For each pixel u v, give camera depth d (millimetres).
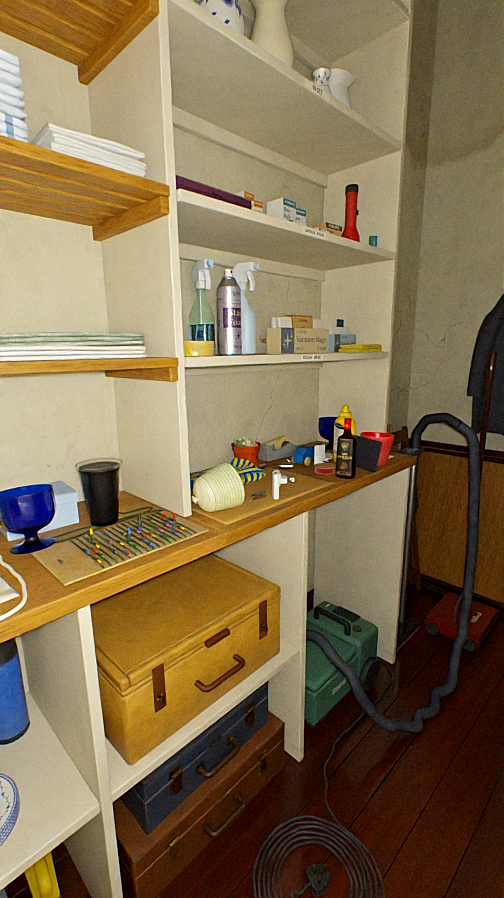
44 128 693
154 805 975
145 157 854
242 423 1469
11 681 916
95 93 940
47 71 902
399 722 1372
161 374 912
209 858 1069
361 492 1677
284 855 1068
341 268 1570
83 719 795
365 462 1331
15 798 784
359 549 1731
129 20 786
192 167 1178
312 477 1276
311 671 1410
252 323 1166
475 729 1419
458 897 987
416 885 1010
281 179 1416
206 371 1296
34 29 832
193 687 975
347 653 1493
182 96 1049
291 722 1305
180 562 826
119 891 877
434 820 1148
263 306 1450
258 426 1527
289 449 1518
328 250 1280
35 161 661
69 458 1066
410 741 1379
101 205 865
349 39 1348
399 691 1580
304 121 1172
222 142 1208
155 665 884
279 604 1167
